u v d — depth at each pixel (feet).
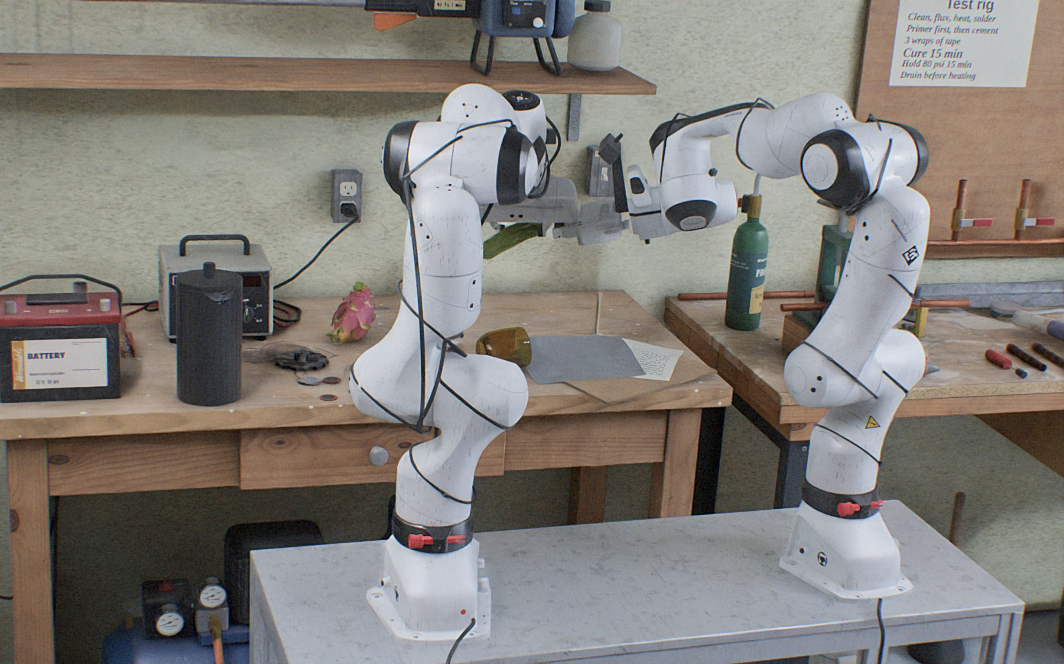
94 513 11.286
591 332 10.837
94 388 9.119
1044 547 13.707
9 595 11.309
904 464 13.036
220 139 10.686
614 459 10.098
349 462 9.538
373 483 11.799
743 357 10.749
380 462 9.478
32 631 9.384
